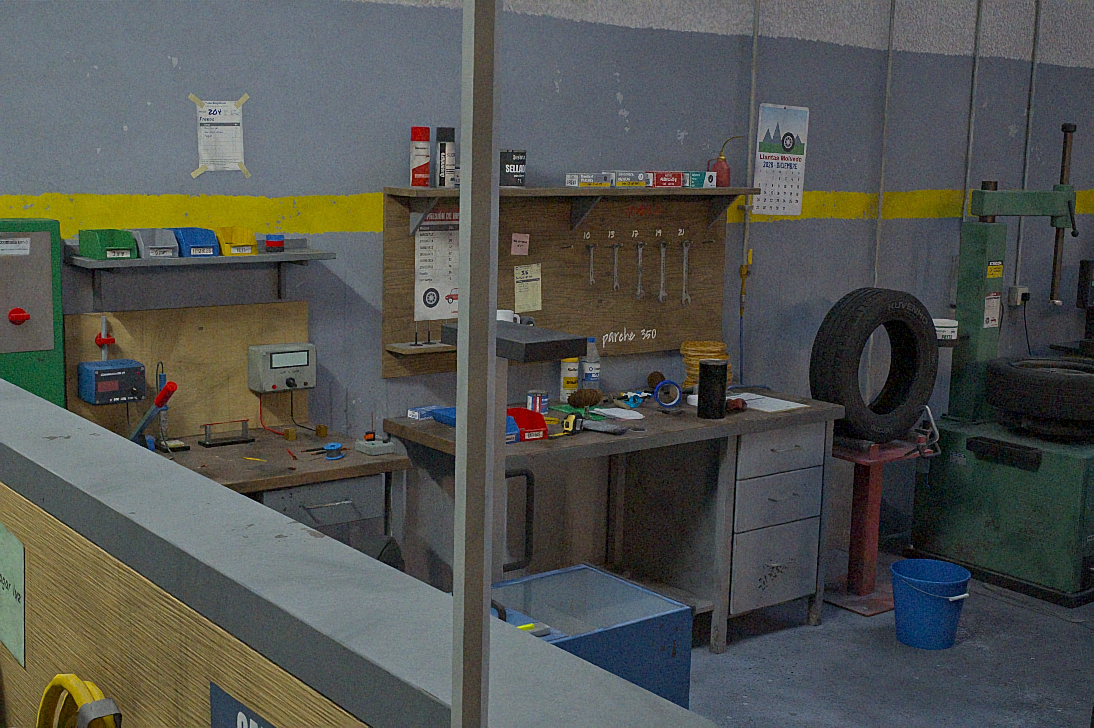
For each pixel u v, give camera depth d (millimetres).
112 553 1081
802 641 5194
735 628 5313
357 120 4561
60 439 1295
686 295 5500
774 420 4999
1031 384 5704
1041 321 7167
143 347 4199
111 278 4131
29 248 3841
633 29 5224
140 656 1051
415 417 4772
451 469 4996
